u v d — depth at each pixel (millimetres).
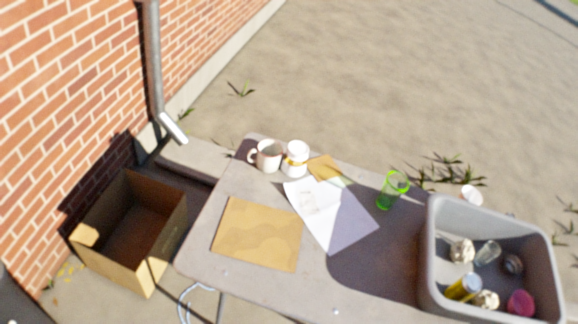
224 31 2672
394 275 921
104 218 1509
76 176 1413
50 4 939
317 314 810
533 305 815
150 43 1538
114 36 1361
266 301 817
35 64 975
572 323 1482
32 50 939
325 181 1141
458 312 718
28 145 1058
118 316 1344
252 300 813
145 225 1698
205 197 1906
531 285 893
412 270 940
